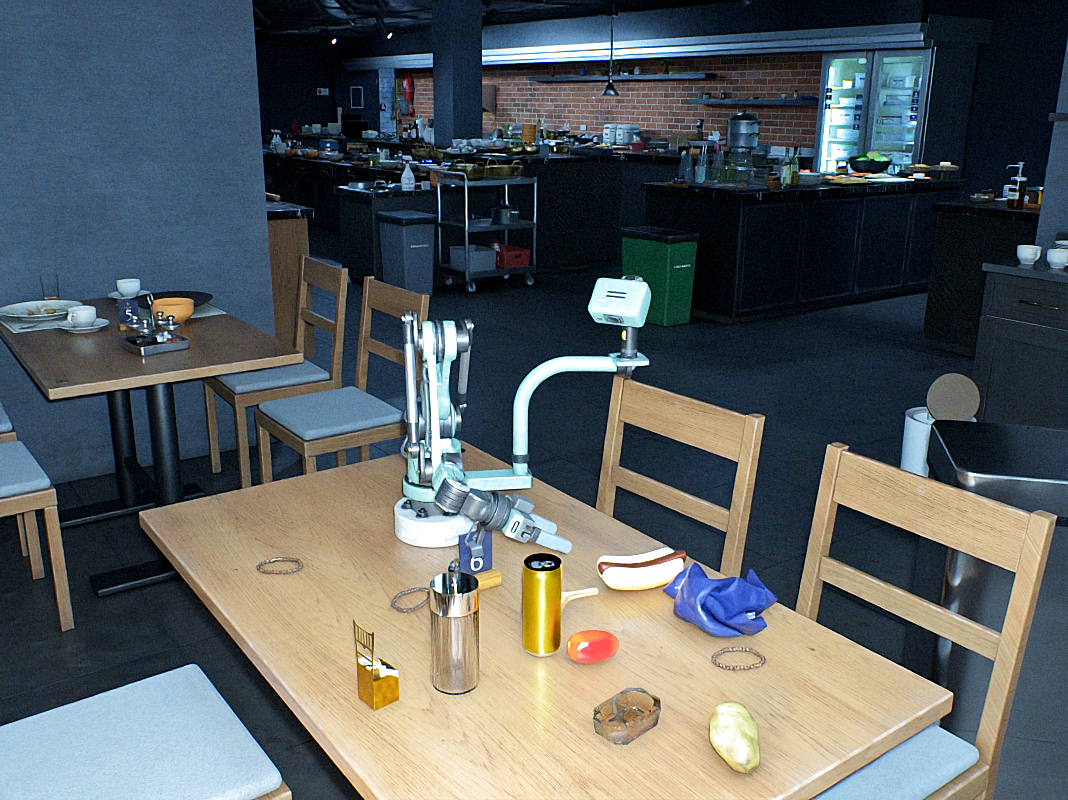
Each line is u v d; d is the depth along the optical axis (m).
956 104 9.440
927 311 6.126
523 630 1.338
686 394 5.133
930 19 8.735
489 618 1.433
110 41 3.594
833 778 1.129
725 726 1.115
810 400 5.052
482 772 1.104
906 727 1.206
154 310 3.196
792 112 11.350
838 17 9.344
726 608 1.398
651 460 4.183
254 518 1.764
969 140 9.664
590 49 12.353
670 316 6.667
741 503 2.021
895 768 1.547
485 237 8.227
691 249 6.608
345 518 1.768
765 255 6.726
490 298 7.562
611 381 5.356
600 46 12.193
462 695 1.247
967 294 5.888
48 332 3.132
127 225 3.783
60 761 1.543
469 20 9.860
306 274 3.961
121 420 3.501
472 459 2.065
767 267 6.767
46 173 3.578
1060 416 3.589
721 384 5.322
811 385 5.321
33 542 3.065
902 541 3.433
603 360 1.682
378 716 1.203
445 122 10.153
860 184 7.147
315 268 3.883
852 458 1.798
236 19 3.832
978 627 1.618
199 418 4.135
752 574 1.446
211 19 3.778
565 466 4.104
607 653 1.309
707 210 6.713
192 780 1.503
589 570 1.582
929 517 1.679
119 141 3.694
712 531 3.497
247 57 3.891
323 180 11.167
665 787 1.083
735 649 1.350
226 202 3.981
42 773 1.515
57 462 3.846
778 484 3.935
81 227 3.690
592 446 4.345
